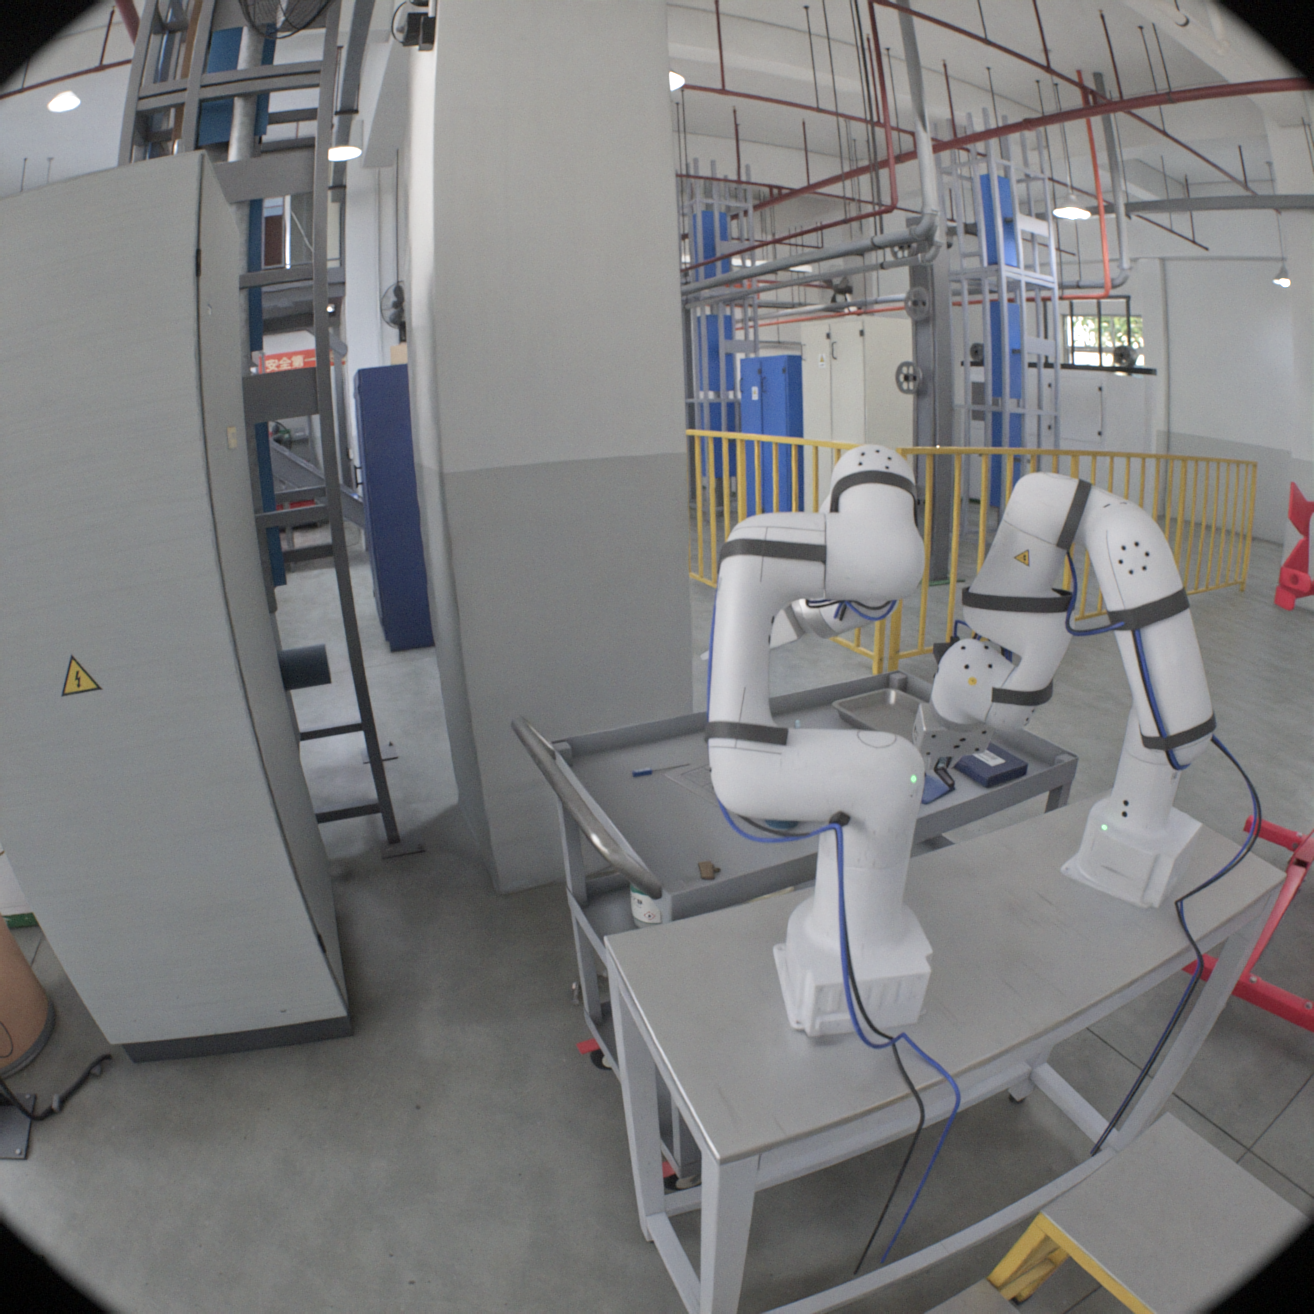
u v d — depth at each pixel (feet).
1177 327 25.185
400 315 21.283
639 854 3.253
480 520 5.814
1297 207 11.433
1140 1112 3.031
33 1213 2.664
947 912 2.613
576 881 4.299
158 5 4.256
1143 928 2.338
